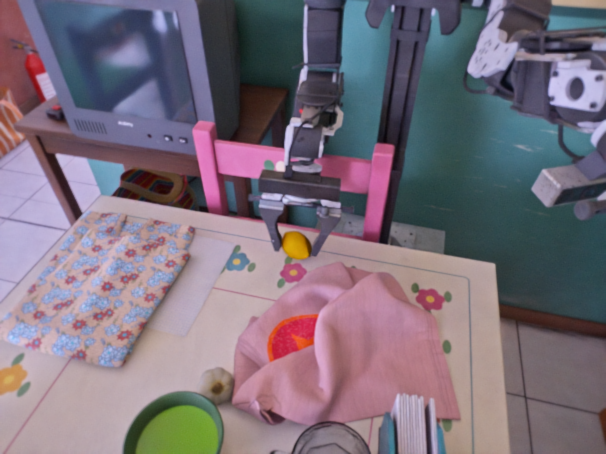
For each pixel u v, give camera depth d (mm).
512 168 1200
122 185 1296
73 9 783
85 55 842
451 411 588
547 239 1331
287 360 602
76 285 716
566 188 370
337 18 751
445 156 1226
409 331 668
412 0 679
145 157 1044
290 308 672
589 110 354
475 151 1193
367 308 650
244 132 1029
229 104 933
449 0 666
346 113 1212
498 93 513
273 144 1278
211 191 887
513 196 1259
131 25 776
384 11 701
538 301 1516
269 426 577
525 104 447
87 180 2208
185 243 807
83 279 725
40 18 812
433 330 674
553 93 380
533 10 571
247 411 573
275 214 745
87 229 827
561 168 383
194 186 1552
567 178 375
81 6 775
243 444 561
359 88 1154
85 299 688
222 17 828
